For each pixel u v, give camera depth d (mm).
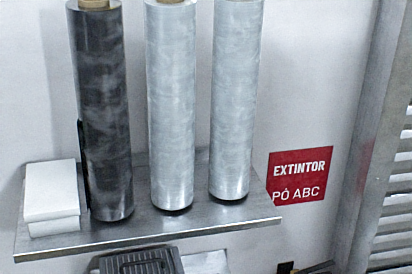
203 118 1373
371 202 1536
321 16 1308
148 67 1044
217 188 1244
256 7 1016
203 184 1322
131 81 1265
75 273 1535
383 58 1334
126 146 1097
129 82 1265
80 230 1151
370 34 1373
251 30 1036
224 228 1188
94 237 1132
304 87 1405
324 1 1289
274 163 1511
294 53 1343
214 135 1180
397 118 1393
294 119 1452
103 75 981
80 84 998
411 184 1626
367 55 1405
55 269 1508
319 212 1669
